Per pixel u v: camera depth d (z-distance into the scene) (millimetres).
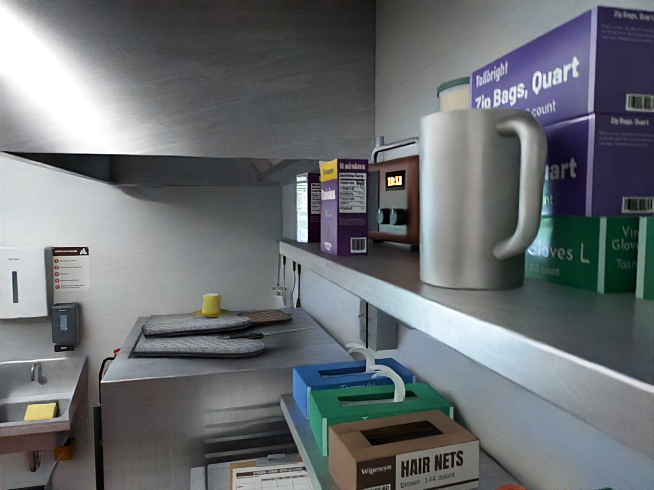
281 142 1243
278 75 1229
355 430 740
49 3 1089
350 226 688
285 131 1244
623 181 402
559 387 231
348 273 560
